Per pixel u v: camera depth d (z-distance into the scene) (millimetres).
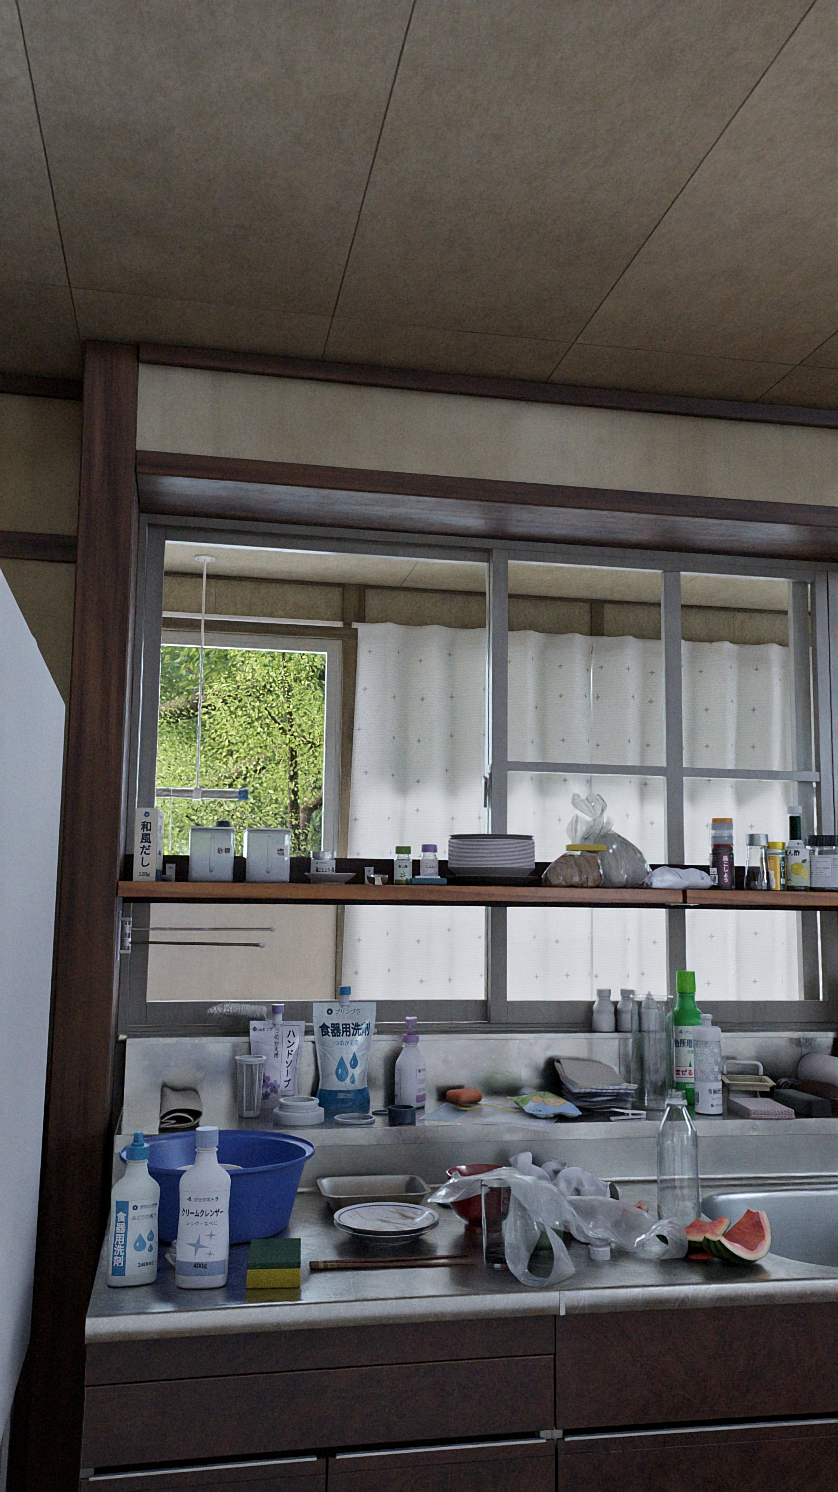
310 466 2428
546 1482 1641
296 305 2221
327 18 1510
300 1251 1696
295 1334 1599
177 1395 1563
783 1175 2347
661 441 2594
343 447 2451
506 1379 1646
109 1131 2327
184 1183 1655
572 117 1689
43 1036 1812
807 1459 1716
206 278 2131
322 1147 2182
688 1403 1692
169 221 1957
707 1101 2383
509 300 2193
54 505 2537
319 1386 1598
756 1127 2345
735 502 2607
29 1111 1648
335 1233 1908
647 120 1694
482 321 2273
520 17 1504
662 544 2782
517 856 2438
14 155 1795
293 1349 1597
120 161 1803
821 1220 2270
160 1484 1547
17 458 2534
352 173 1821
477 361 2440
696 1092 2401
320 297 2191
